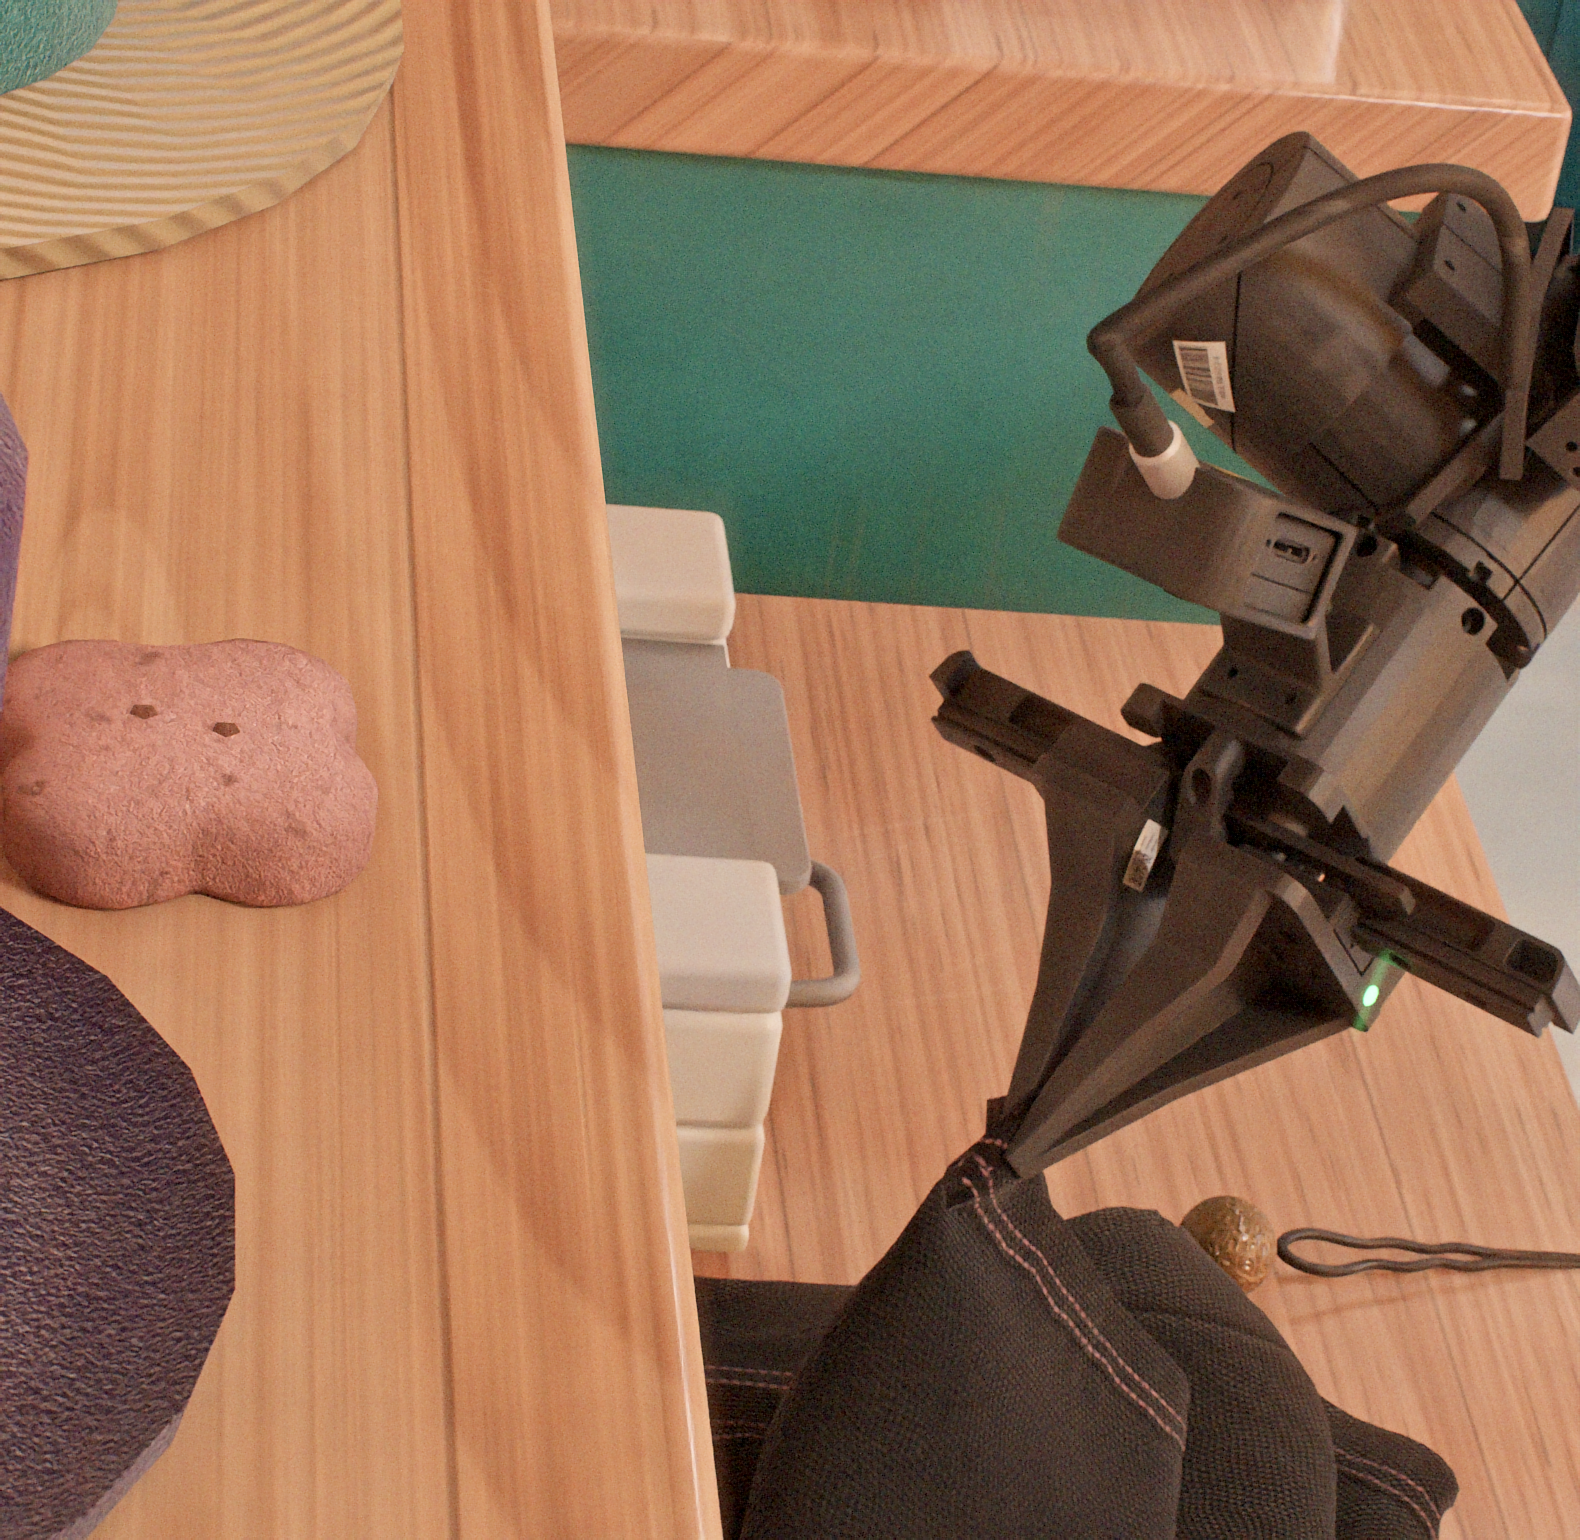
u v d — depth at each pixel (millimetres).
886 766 1330
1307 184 1005
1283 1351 1099
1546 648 2970
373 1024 421
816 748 1333
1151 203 1442
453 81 586
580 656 477
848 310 1453
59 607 472
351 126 560
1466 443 1011
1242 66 1419
